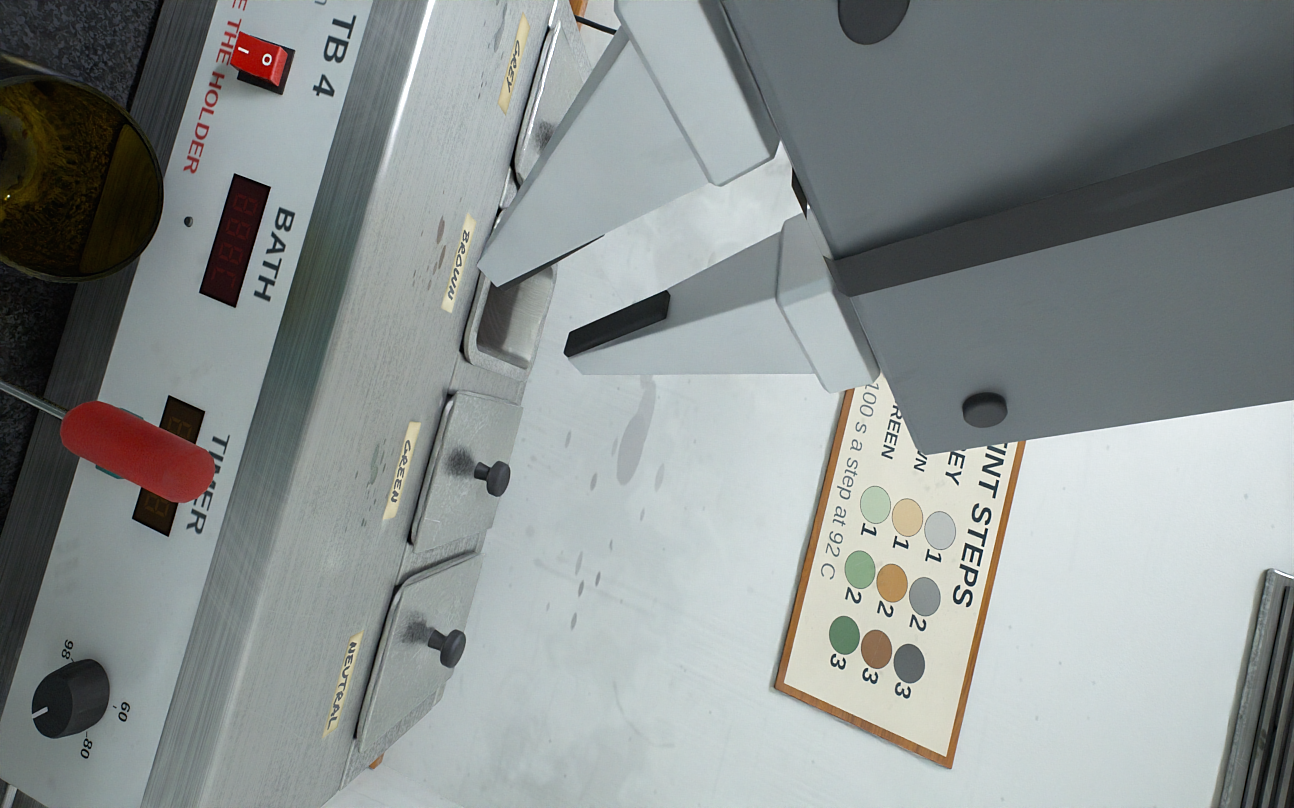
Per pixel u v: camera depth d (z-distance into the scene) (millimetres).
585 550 684
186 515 288
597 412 695
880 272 65
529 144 421
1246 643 590
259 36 304
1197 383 70
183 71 309
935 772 617
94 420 193
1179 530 606
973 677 620
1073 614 612
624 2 63
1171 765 590
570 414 699
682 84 69
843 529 642
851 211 62
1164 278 60
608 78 73
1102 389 74
